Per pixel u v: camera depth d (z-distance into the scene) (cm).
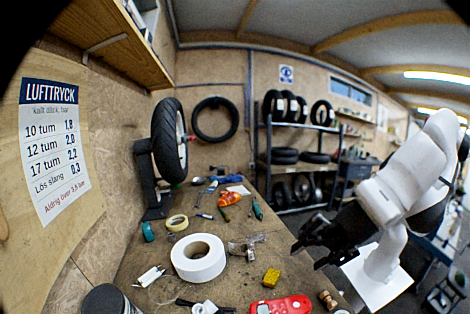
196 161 192.2
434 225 16.8
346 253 28.8
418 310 71.1
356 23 68.8
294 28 111.0
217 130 183.0
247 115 185.6
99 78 21.4
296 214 236.8
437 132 18.2
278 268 41.9
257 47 138.3
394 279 48.9
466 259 85.8
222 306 30.9
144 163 58.6
